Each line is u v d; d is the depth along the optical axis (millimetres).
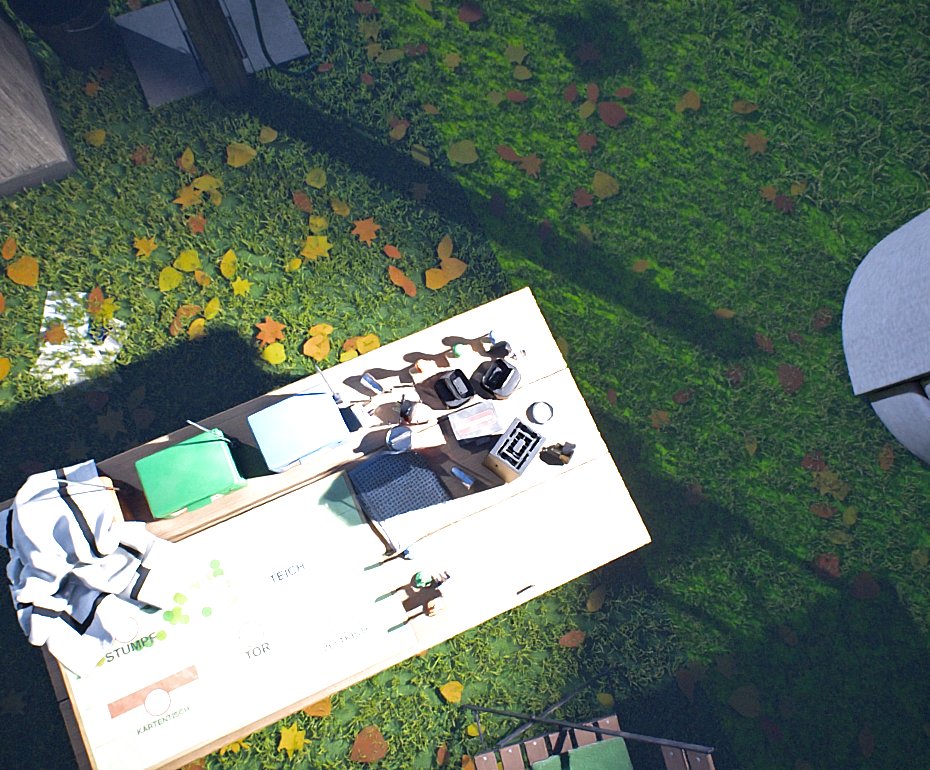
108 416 2135
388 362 1465
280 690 1305
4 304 2189
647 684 2057
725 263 2364
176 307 2218
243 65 2273
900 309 2011
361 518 1380
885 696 2112
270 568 1350
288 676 1311
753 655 2101
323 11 2502
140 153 2324
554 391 1472
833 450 2243
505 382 1425
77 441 2116
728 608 2130
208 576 1340
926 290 1908
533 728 2009
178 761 1284
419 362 1395
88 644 1300
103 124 2361
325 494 1385
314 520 1374
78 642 1300
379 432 1433
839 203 2441
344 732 2007
